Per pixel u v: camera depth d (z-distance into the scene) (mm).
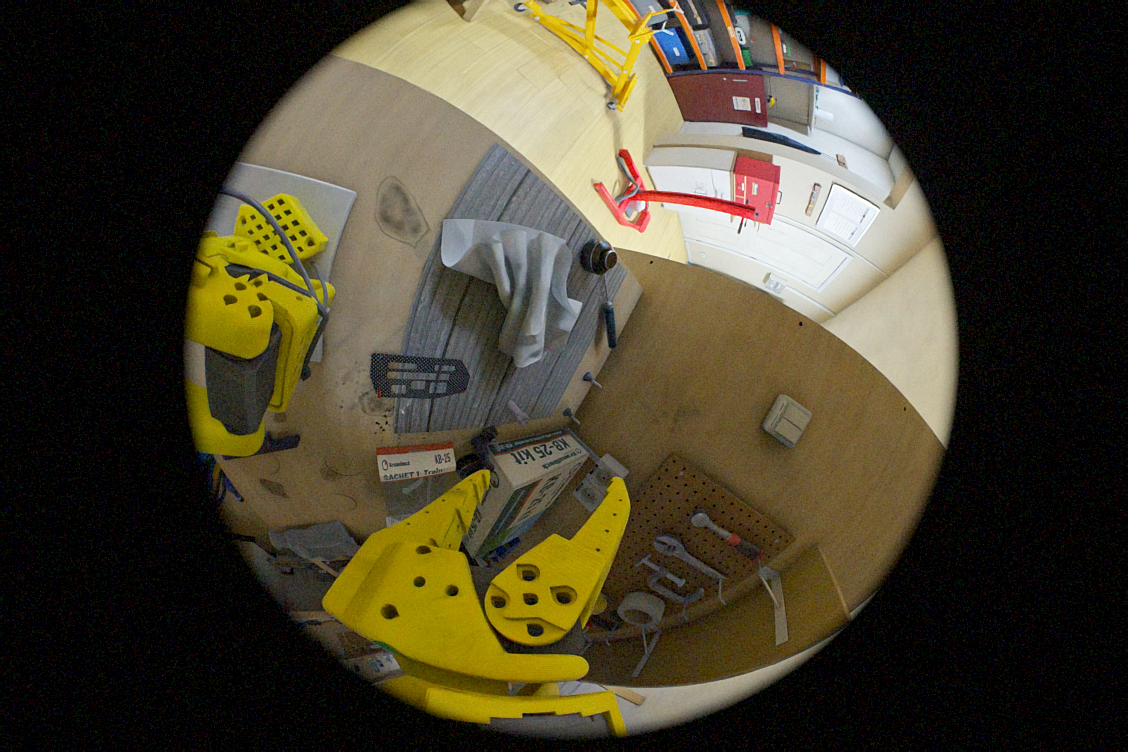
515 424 339
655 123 980
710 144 799
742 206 711
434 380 190
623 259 477
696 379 344
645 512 332
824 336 186
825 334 185
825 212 497
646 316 425
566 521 467
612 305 367
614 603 291
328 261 69
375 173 66
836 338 167
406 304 140
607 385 462
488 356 231
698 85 548
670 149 1041
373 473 166
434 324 166
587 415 483
